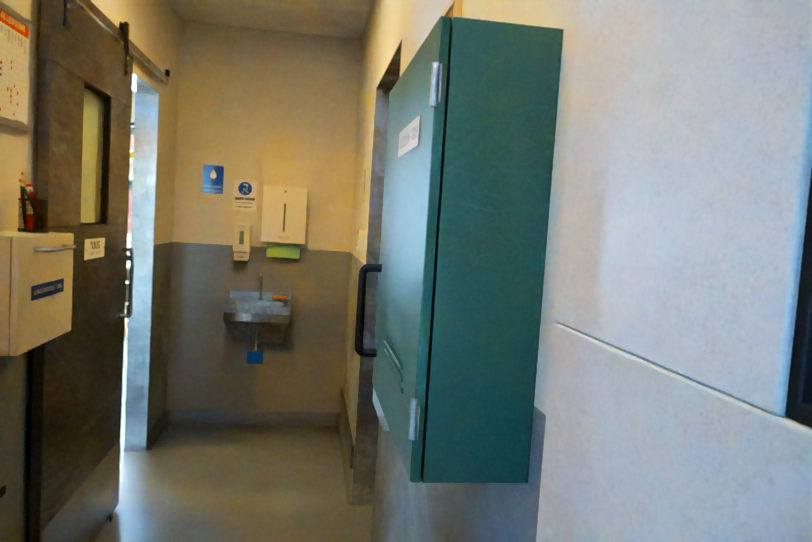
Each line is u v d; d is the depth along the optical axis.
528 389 0.842
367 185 3.447
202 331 4.473
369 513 3.297
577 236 0.611
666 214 0.461
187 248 4.414
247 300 4.405
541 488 0.667
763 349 0.357
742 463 0.369
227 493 3.425
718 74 0.410
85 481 2.663
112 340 2.944
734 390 0.379
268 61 4.394
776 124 0.356
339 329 4.611
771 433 0.348
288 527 3.094
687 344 0.428
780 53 0.356
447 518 1.286
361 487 3.383
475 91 0.801
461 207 0.810
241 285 4.486
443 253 0.812
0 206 1.919
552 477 0.640
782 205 0.349
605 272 0.550
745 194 0.379
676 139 0.453
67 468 2.448
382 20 3.104
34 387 2.173
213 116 4.370
